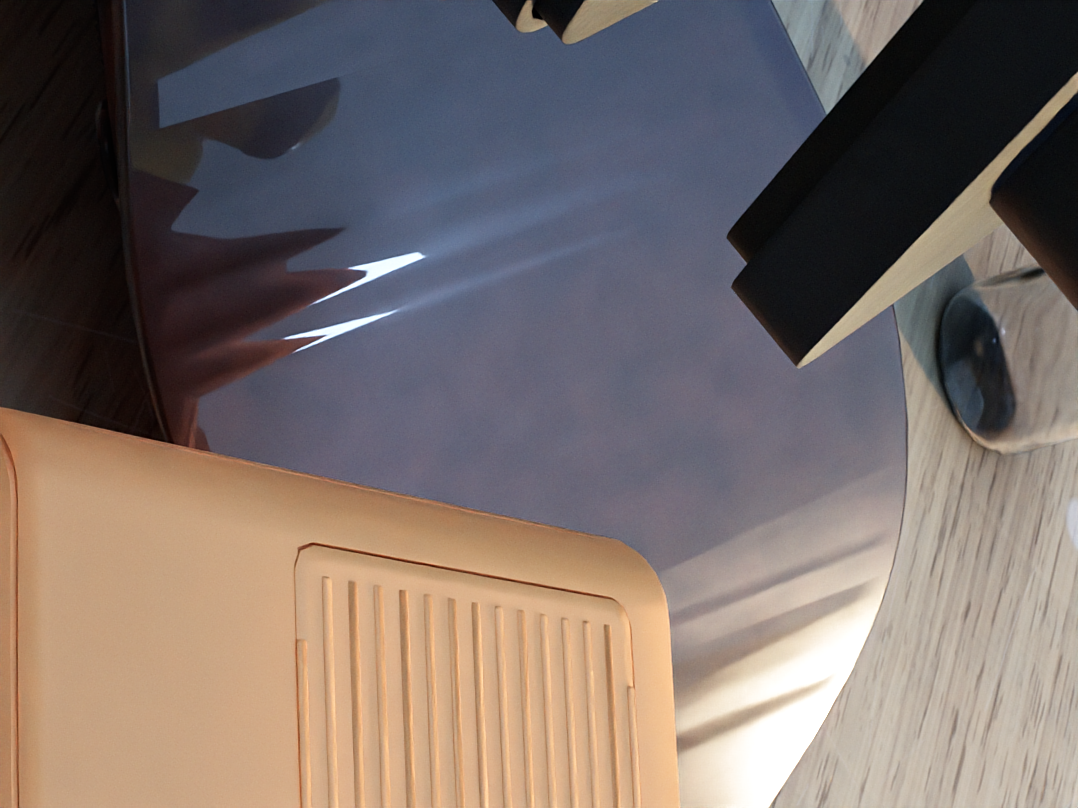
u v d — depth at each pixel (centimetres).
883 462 34.6
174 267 29.5
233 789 18.9
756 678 35.5
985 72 9.7
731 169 31.8
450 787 20.8
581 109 30.9
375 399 31.1
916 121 10.1
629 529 33.3
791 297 11.1
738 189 32.0
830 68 51.3
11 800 17.4
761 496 34.0
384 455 31.4
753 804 37.0
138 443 19.4
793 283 11.0
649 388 32.6
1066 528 55.0
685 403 32.9
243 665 19.3
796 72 31.8
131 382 34.3
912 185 10.2
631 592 23.4
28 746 17.5
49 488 18.2
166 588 18.9
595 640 22.7
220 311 29.9
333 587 20.3
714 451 33.4
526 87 30.6
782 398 33.5
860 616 35.8
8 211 33.2
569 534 23.4
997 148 9.8
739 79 31.5
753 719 36.0
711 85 31.4
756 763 36.5
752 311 11.4
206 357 30.0
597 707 22.6
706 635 34.7
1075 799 52.7
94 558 18.4
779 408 33.5
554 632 22.3
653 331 32.3
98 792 17.9
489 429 31.9
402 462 31.6
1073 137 10.5
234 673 19.2
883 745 47.1
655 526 33.5
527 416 32.0
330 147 29.9
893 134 10.2
